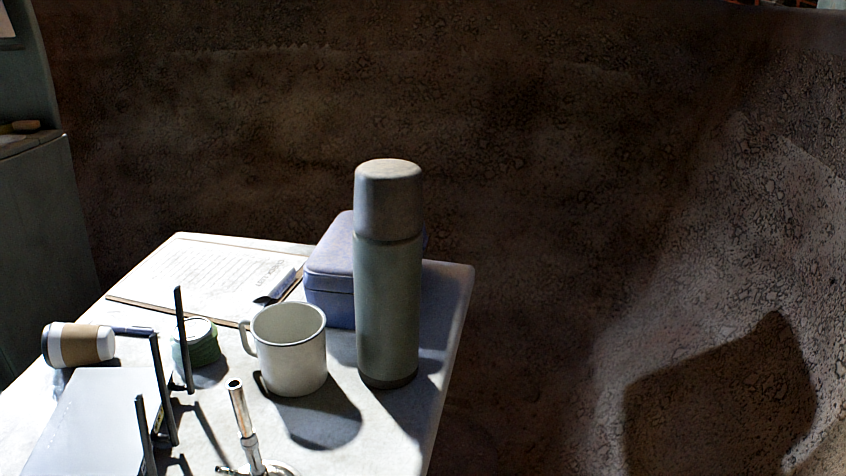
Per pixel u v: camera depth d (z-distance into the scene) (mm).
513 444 1518
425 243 825
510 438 1543
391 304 568
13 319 1047
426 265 903
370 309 573
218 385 608
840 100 744
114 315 699
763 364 907
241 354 662
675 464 975
